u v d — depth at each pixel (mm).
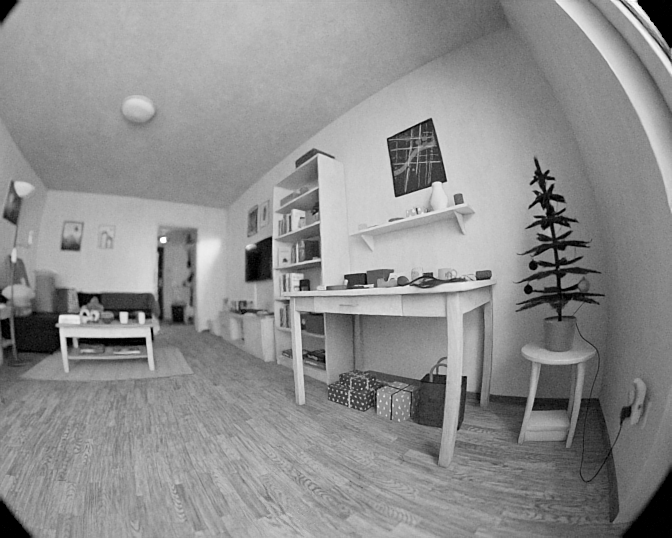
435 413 1013
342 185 2133
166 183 3299
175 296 5598
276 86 1776
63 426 601
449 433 700
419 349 1546
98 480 411
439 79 1421
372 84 1793
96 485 381
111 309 2943
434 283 832
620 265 511
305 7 1028
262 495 604
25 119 937
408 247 1666
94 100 1287
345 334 1947
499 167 1167
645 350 270
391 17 1092
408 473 694
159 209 3899
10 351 1067
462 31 1094
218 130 2288
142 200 3676
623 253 474
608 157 450
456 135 1370
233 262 4307
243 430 1068
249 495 595
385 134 1832
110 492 386
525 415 680
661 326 203
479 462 647
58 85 894
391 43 1327
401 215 1717
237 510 510
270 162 3139
